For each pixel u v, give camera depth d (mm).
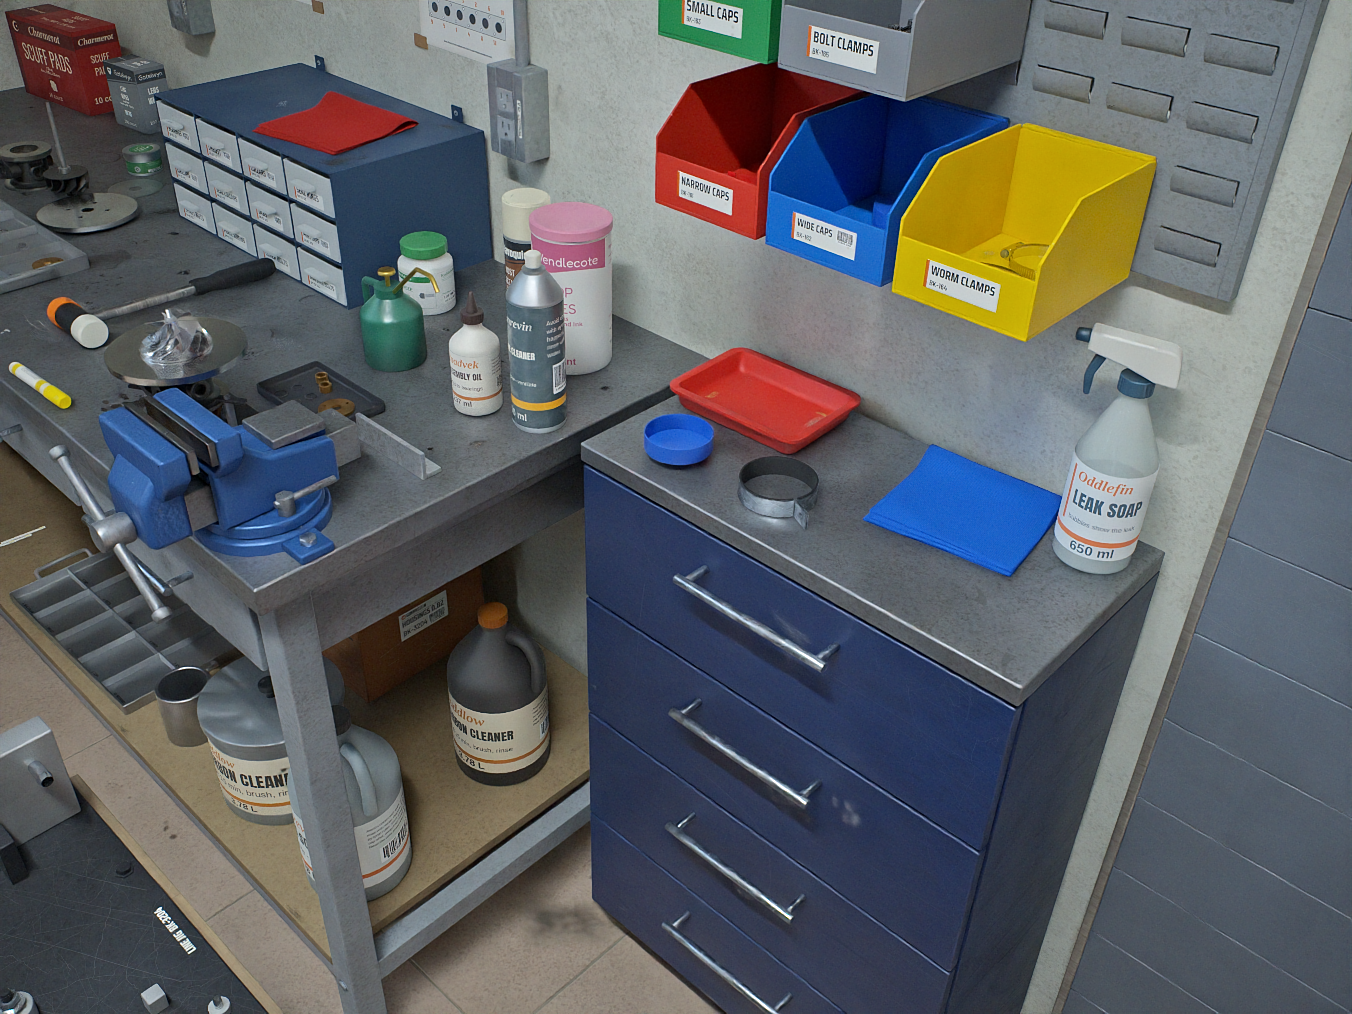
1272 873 1286
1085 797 1477
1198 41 1051
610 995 1865
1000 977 1544
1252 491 1131
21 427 1689
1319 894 1256
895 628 1186
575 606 2161
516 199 1608
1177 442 1235
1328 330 1027
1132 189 1093
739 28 1135
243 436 1284
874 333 1448
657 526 1390
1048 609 1196
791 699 1347
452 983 1876
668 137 1276
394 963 1725
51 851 943
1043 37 1144
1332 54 1001
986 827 1215
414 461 1386
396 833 1728
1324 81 1013
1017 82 1180
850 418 1486
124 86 2300
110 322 1689
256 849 1827
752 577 1309
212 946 889
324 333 1678
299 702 1373
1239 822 1288
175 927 890
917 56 1032
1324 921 1264
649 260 1668
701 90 1284
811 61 1096
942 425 1433
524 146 1682
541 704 1894
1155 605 1330
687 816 1578
